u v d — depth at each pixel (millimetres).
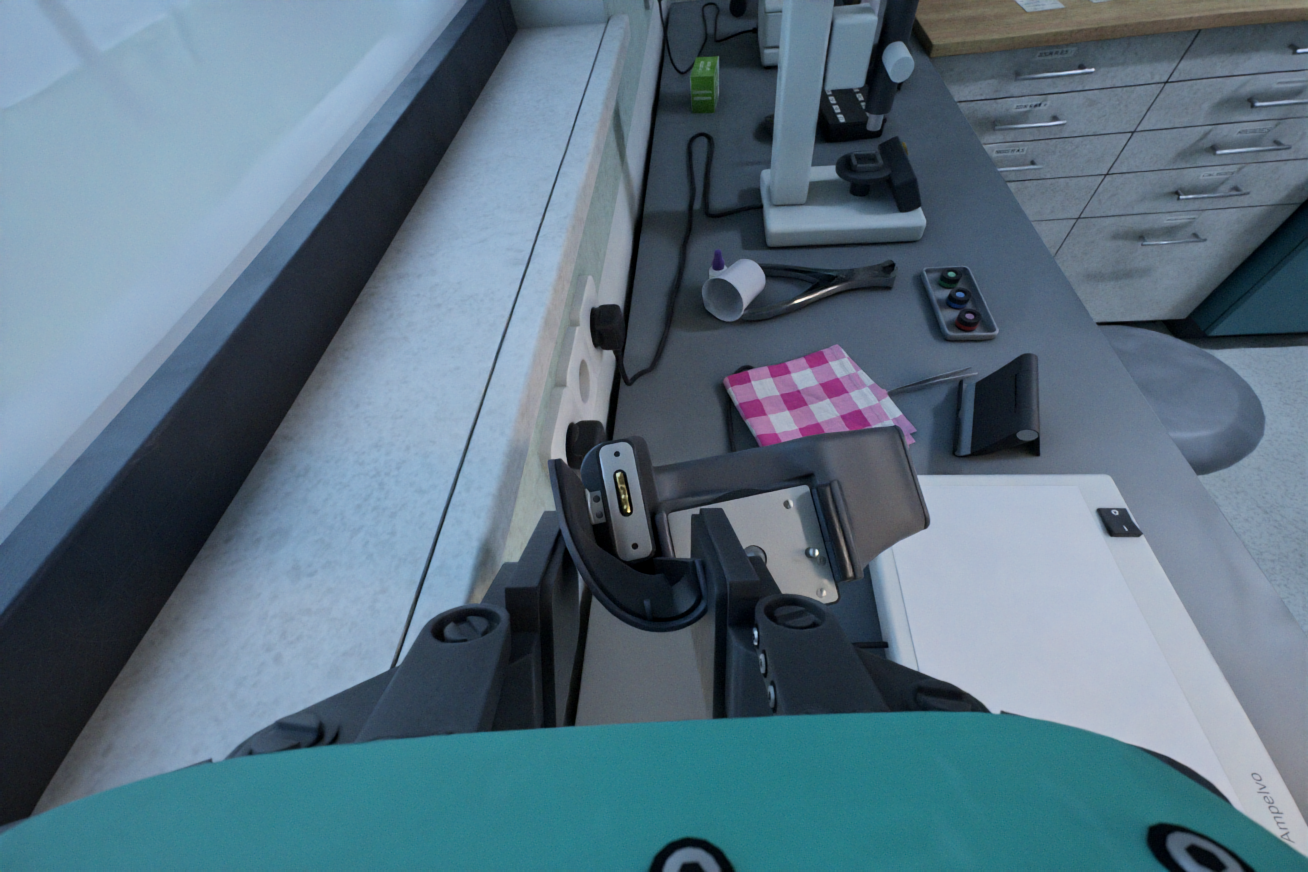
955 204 783
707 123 1000
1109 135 1242
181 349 256
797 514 173
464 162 448
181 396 237
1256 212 1393
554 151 448
